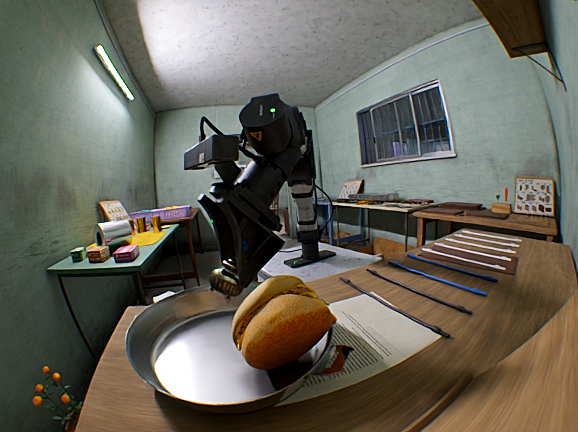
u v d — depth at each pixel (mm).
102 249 748
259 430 136
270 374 225
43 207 550
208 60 2088
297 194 634
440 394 132
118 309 1314
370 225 3198
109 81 1219
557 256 233
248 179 283
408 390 161
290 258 858
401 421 118
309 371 175
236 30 1607
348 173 3578
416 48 1729
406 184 2440
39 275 434
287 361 232
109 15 663
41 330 302
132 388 155
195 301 379
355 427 129
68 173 826
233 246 320
